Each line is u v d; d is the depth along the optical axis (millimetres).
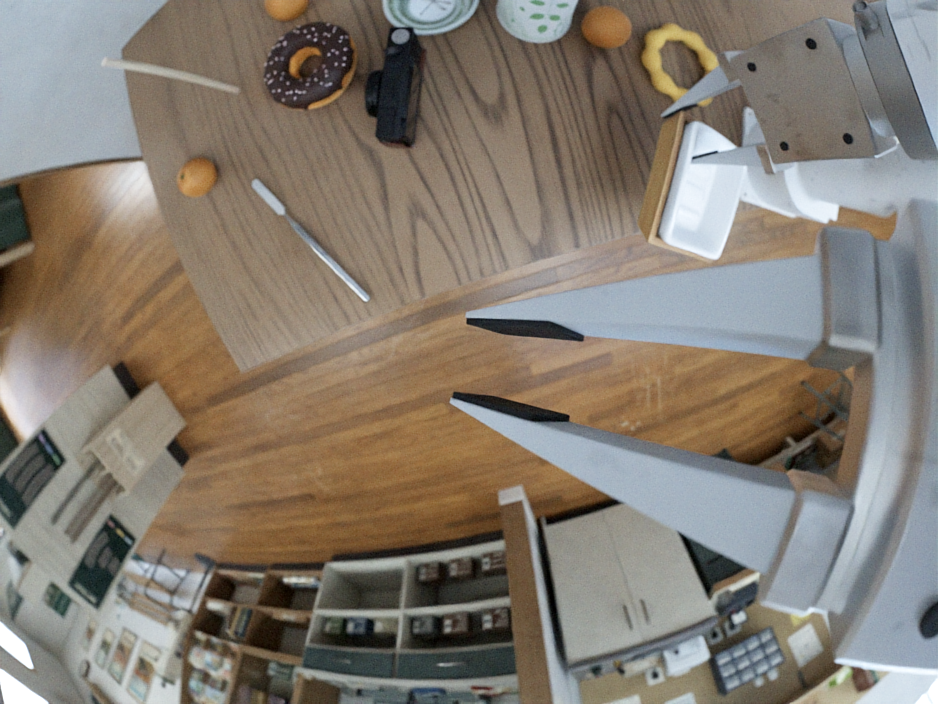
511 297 1170
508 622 1393
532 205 334
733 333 51
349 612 1555
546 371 1324
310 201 318
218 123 253
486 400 96
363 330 1210
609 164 310
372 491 1653
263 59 223
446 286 377
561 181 321
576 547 1540
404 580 1687
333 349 1243
